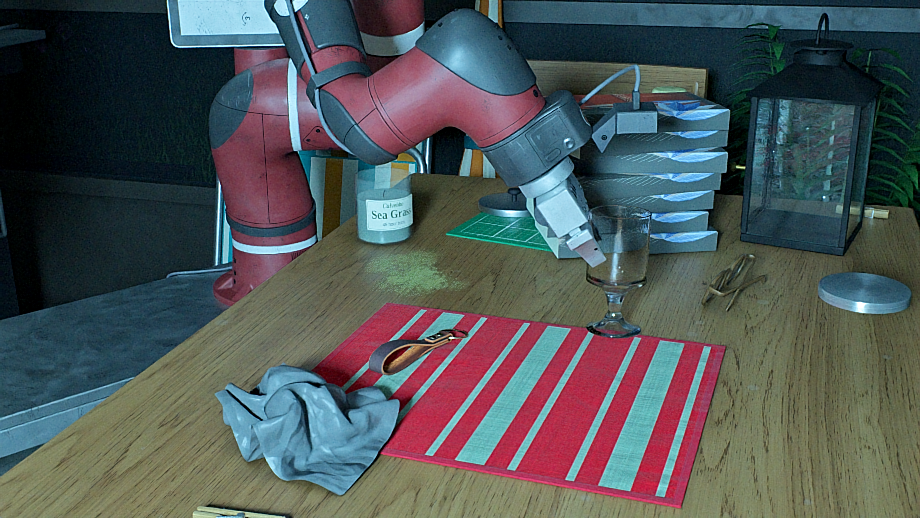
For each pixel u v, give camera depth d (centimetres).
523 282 128.0
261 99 146.2
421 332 113.2
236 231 162.5
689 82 202.1
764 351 108.2
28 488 85.0
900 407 96.3
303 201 162.6
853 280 101.8
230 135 150.5
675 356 106.7
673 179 133.9
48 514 81.4
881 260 133.9
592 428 92.7
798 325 114.5
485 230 146.8
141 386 102.3
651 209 135.5
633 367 104.4
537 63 212.4
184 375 104.5
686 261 134.4
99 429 94.2
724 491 83.3
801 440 90.8
